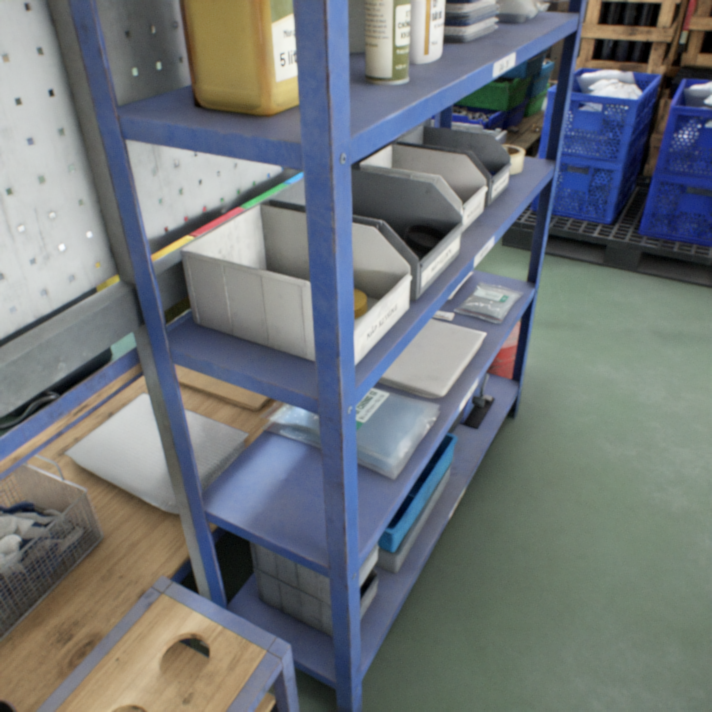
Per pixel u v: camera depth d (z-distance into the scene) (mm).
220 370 982
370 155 1578
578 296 2929
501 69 1115
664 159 2885
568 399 2314
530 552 1765
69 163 885
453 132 1574
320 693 1455
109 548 1515
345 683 1306
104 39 882
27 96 806
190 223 1131
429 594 1661
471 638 1559
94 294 1049
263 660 1086
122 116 812
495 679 1475
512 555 1758
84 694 1043
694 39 3678
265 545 1187
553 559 1745
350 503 1013
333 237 741
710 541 1786
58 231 898
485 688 1458
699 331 2671
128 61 926
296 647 1399
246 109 792
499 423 2009
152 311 984
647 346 2586
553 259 3244
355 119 778
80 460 1697
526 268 3167
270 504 1242
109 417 1913
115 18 888
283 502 1246
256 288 955
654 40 3386
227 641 1115
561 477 1996
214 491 1272
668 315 2780
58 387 1039
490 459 2067
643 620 1591
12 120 797
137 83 950
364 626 1438
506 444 2124
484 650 1533
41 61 810
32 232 862
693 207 2933
